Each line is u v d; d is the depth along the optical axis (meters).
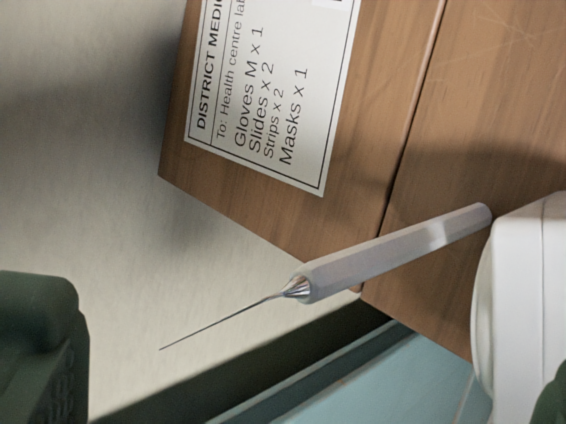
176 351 0.485
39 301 0.088
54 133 0.324
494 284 0.167
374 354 0.562
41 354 0.086
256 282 0.535
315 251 0.303
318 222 0.299
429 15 0.248
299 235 0.308
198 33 0.337
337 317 0.692
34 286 0.091
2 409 0.073
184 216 0.431
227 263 0.492
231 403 0.586
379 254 0.174
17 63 0.292
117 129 0.356
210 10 0.329
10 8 0.277
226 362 0.549
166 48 0.360
